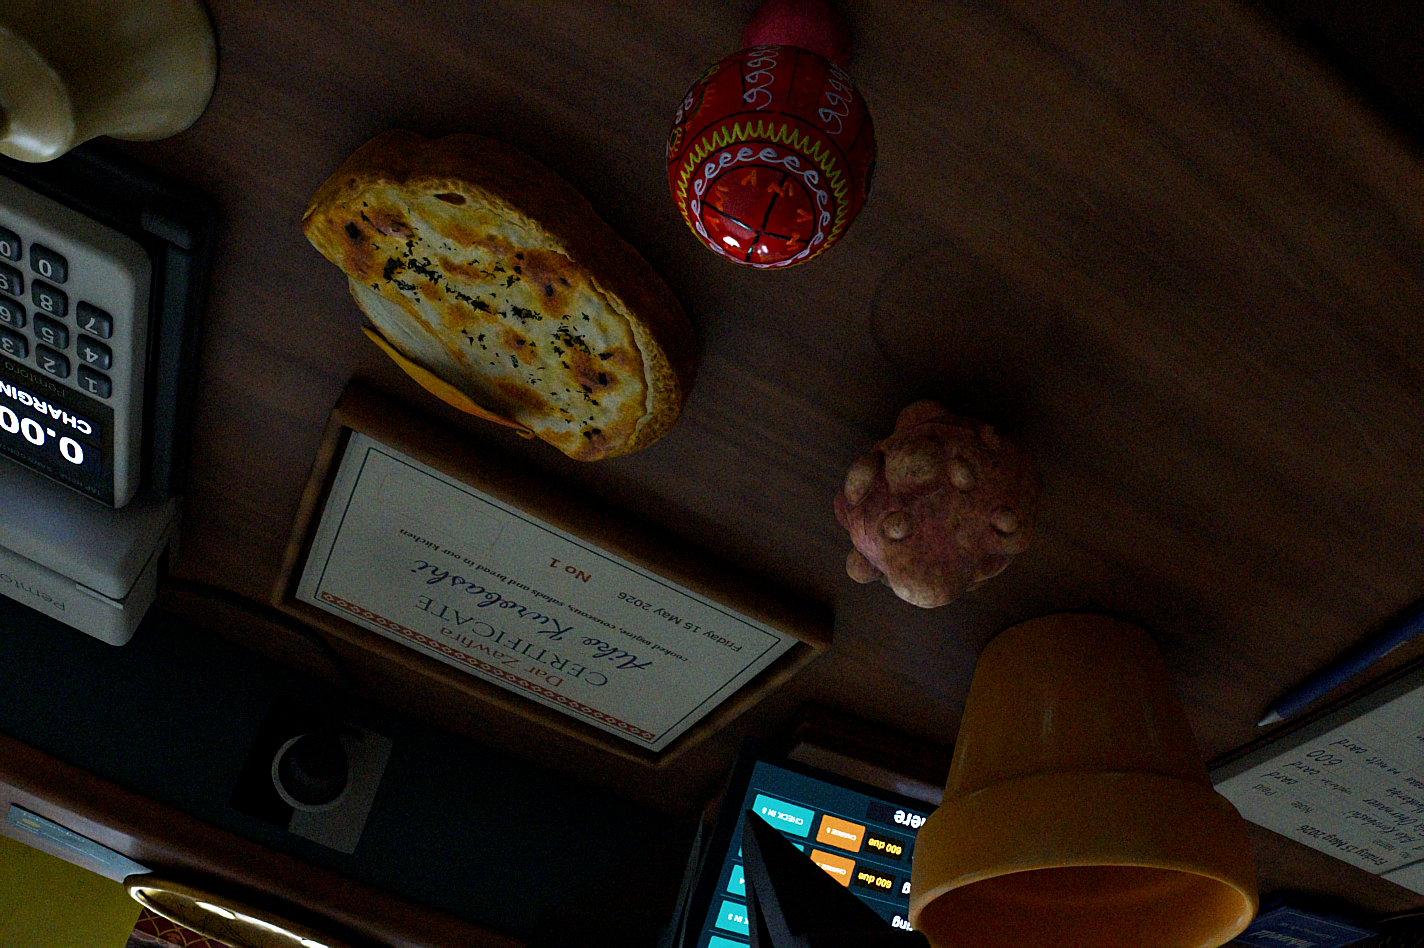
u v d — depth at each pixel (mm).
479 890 548
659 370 320
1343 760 463
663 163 294
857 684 487
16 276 309
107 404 357
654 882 171
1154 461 351
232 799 508
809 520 402
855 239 303
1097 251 292
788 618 428
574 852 590
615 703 506
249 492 447
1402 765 461
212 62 281
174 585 515
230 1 269
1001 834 338
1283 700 445
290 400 395
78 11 243
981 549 310
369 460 394
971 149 275
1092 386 331
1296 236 275
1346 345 300
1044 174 277
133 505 421
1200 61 243
